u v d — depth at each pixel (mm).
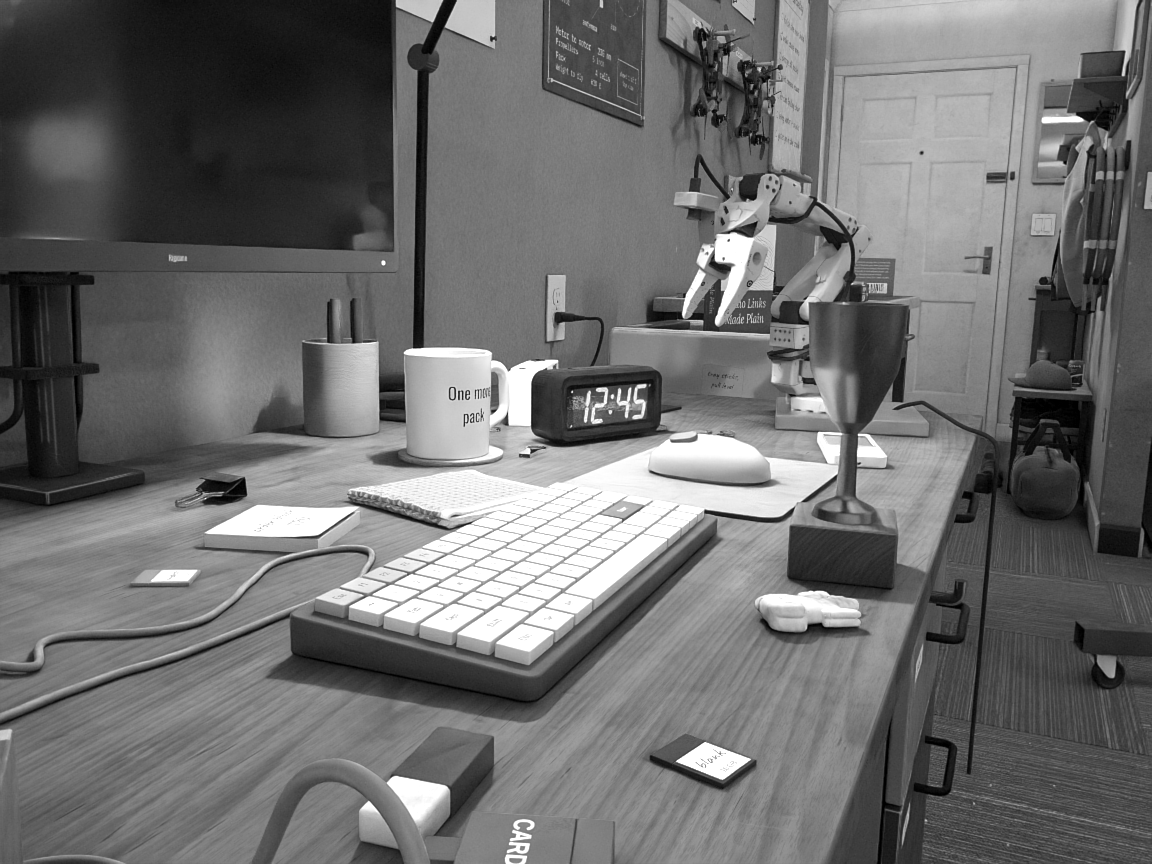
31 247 594
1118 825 1682
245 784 347
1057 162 5261
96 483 760
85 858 296
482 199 1474
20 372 735
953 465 954
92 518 695
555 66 1649
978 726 2040
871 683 443
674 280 2298
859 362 565
